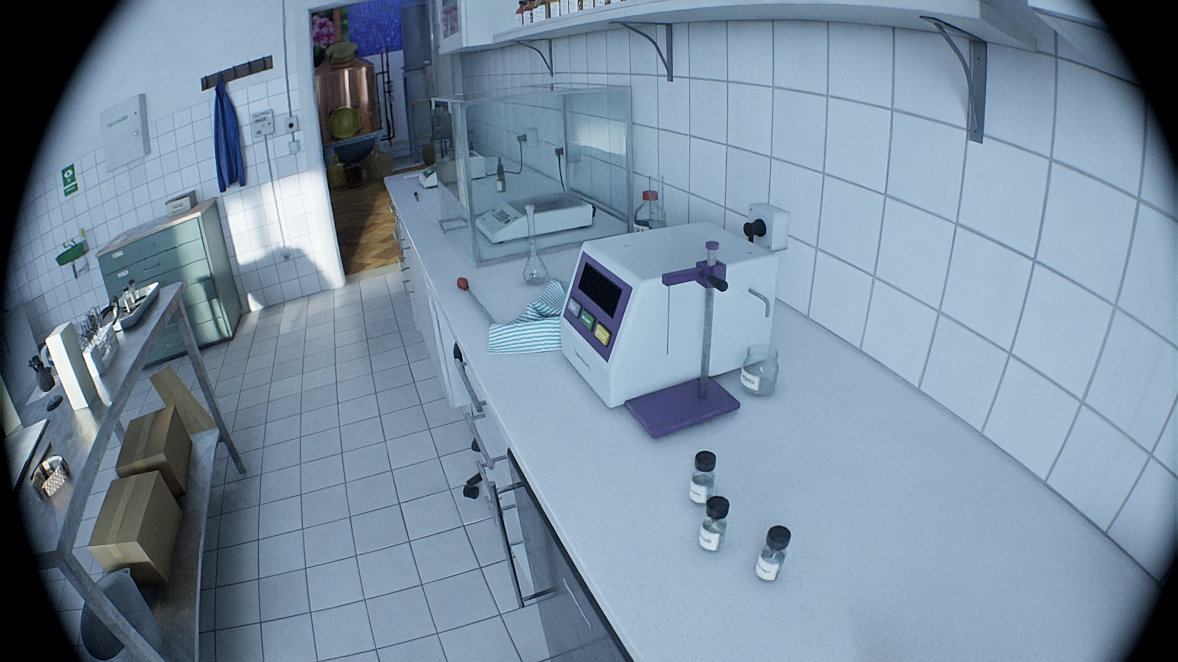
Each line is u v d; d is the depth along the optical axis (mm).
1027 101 498
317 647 1324
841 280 965
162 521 1266
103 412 865
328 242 3508
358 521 1800
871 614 495
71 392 845
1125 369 456
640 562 591
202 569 1507
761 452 741
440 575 1613
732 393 865
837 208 921
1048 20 268
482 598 1542
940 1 409
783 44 893
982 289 677
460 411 2375
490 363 965
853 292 944
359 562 1637
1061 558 490
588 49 1610
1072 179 475
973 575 510
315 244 3480
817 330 1035
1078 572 461
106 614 620
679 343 823
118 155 2288
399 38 7807
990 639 427
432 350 2277
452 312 1148
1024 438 646
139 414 2337
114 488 1228
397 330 3059
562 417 827
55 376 1014
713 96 1143
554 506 670
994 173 597
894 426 768
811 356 953
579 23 1192
